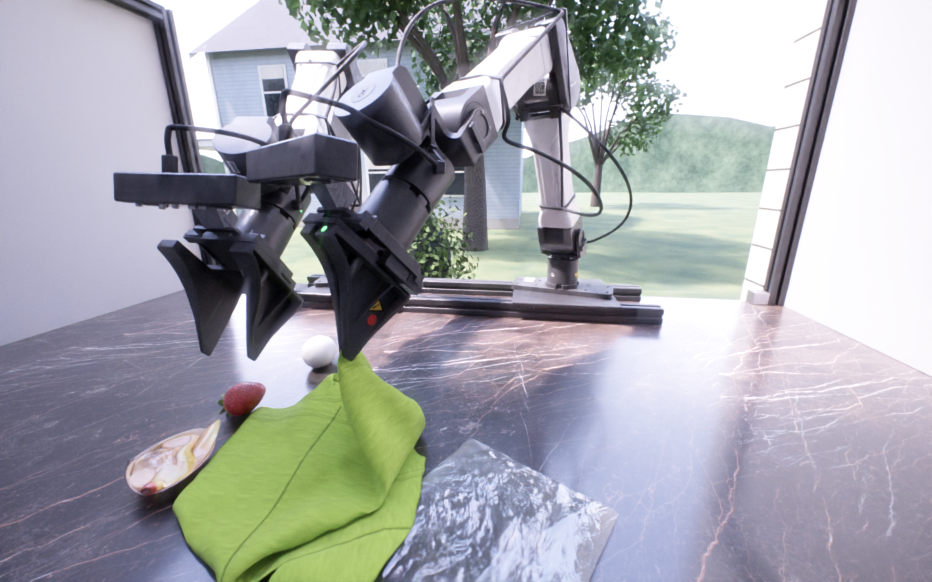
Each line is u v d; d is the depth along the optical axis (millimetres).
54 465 338
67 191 667
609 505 293
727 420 397
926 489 307
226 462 326
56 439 372
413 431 344
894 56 549
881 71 569
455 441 367
